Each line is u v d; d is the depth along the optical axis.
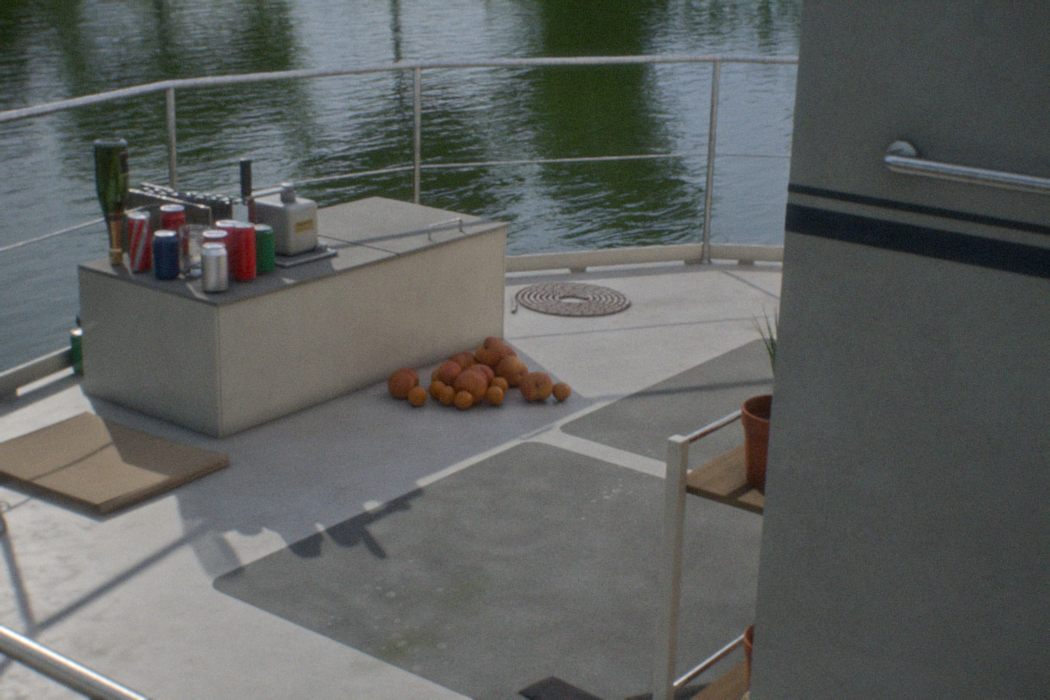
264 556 3.421
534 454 4.027
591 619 3.187
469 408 4.338
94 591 3.245
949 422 1.954
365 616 3.172
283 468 3.895
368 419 4.235
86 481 3.727
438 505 3.705
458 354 4.533
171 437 4.071
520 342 4.914
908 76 1.887
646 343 4.940
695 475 2.456
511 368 4.469
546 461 3.984
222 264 4.011
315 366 4.297
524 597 3.270
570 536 3.561
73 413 4.217
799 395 2.074
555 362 4.737
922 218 1.916
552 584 3.331
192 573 3.335
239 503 3.686
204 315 3.992
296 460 3.947
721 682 2.682
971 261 1.890
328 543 3.492
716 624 3.181
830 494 2.079
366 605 3.217
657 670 2.504
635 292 5.490
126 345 4.210
